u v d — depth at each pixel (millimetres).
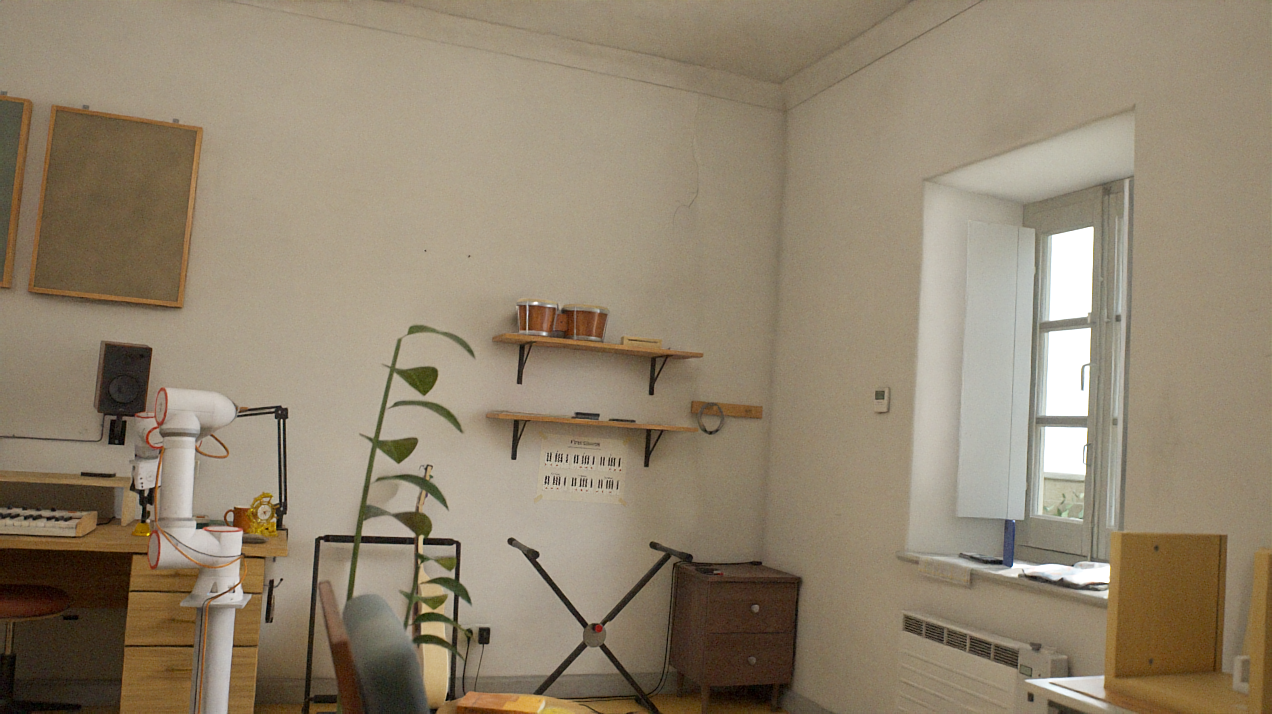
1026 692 2885
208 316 3890
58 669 3638
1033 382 3701
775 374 4760
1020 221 3846
